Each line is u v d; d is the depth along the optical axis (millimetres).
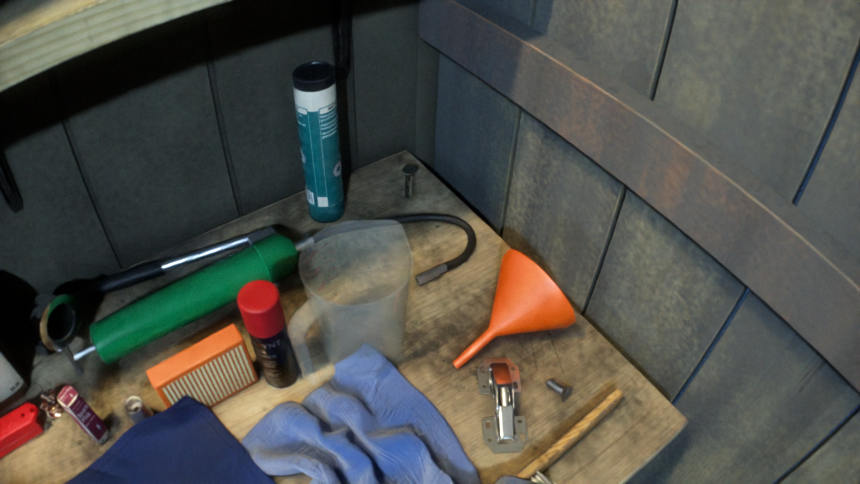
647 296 711
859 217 416
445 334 719
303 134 743
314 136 740
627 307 753
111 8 355
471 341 713
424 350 701
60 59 350
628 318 759
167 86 656
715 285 605
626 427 629
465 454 602
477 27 727
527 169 826
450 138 967
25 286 667
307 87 689
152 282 751
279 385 643
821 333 454
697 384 683
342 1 719
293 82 700
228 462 574
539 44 662
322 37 755
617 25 582
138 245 766
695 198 542
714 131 532
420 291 766
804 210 470
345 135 890
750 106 483
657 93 576
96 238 711
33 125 559
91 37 358
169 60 636
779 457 587
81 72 567
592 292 826
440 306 750
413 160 960
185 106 690
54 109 568
